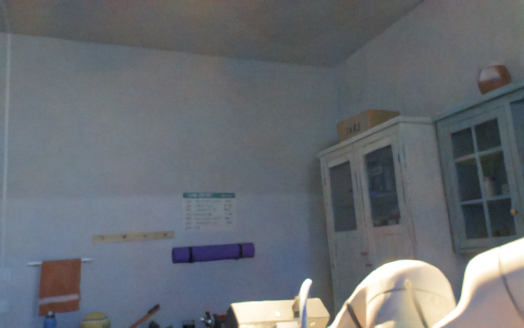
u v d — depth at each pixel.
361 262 3.037
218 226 3.619
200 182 3.634
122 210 3.372
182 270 3.452
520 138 2.315
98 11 3.110
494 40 2.748
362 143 3.033
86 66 3.474
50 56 3.389
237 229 3.677
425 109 3.255
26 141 3.220
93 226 3.277
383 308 0.371
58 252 3.163
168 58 3.733
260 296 3.644
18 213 3.117
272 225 3.799
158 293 3.357
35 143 3.239
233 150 3.795
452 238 2.681
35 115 3.274
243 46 3.760
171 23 3.327
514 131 2.301
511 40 2.645
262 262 3.704
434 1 3.190
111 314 3.214
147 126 3.560
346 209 3.505
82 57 3.475
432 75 3.199
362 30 3.643
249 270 3.650
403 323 0.353
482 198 2.469
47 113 3.306
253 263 3.674
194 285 3.465
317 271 3.875
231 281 3.578
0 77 3.235
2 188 3.109
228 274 3.579
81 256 3.212
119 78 3.550
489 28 2.781
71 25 3.264
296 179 3.967
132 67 3.606
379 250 2.877
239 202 3.727
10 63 3.277
